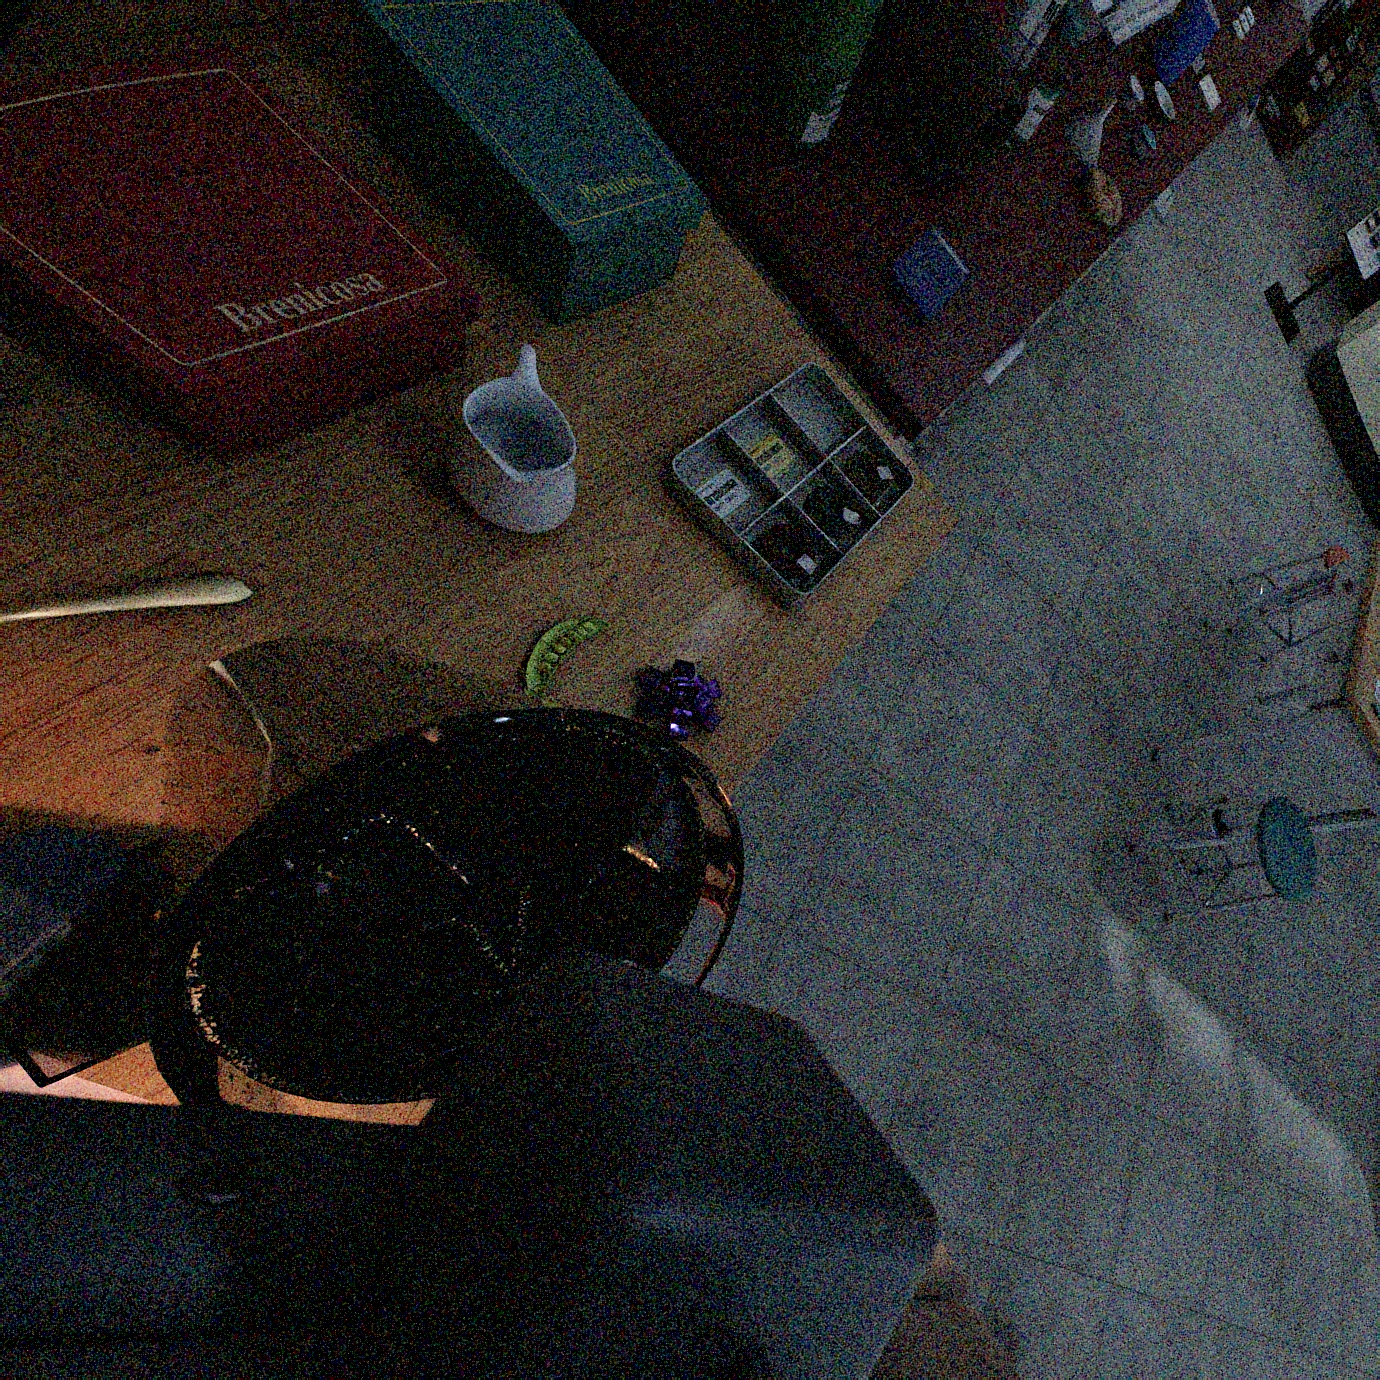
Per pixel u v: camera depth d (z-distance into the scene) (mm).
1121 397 2812
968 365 837
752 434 617
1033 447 2357
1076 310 2718
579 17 622
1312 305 4694
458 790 118
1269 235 4380
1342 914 3174
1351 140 6174
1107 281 2926
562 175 468
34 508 357
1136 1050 2082
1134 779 2348
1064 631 2263
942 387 799
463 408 401
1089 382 2676
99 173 345
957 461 2094
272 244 378
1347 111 6242
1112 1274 1844
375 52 434
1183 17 1302
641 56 629
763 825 1468
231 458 400
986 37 777
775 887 1458
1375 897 3452
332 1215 52
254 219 376
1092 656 2334
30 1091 323
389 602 430
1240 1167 2297
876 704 1720
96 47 409
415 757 112
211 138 373
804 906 1491
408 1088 126
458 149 454
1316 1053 2768
